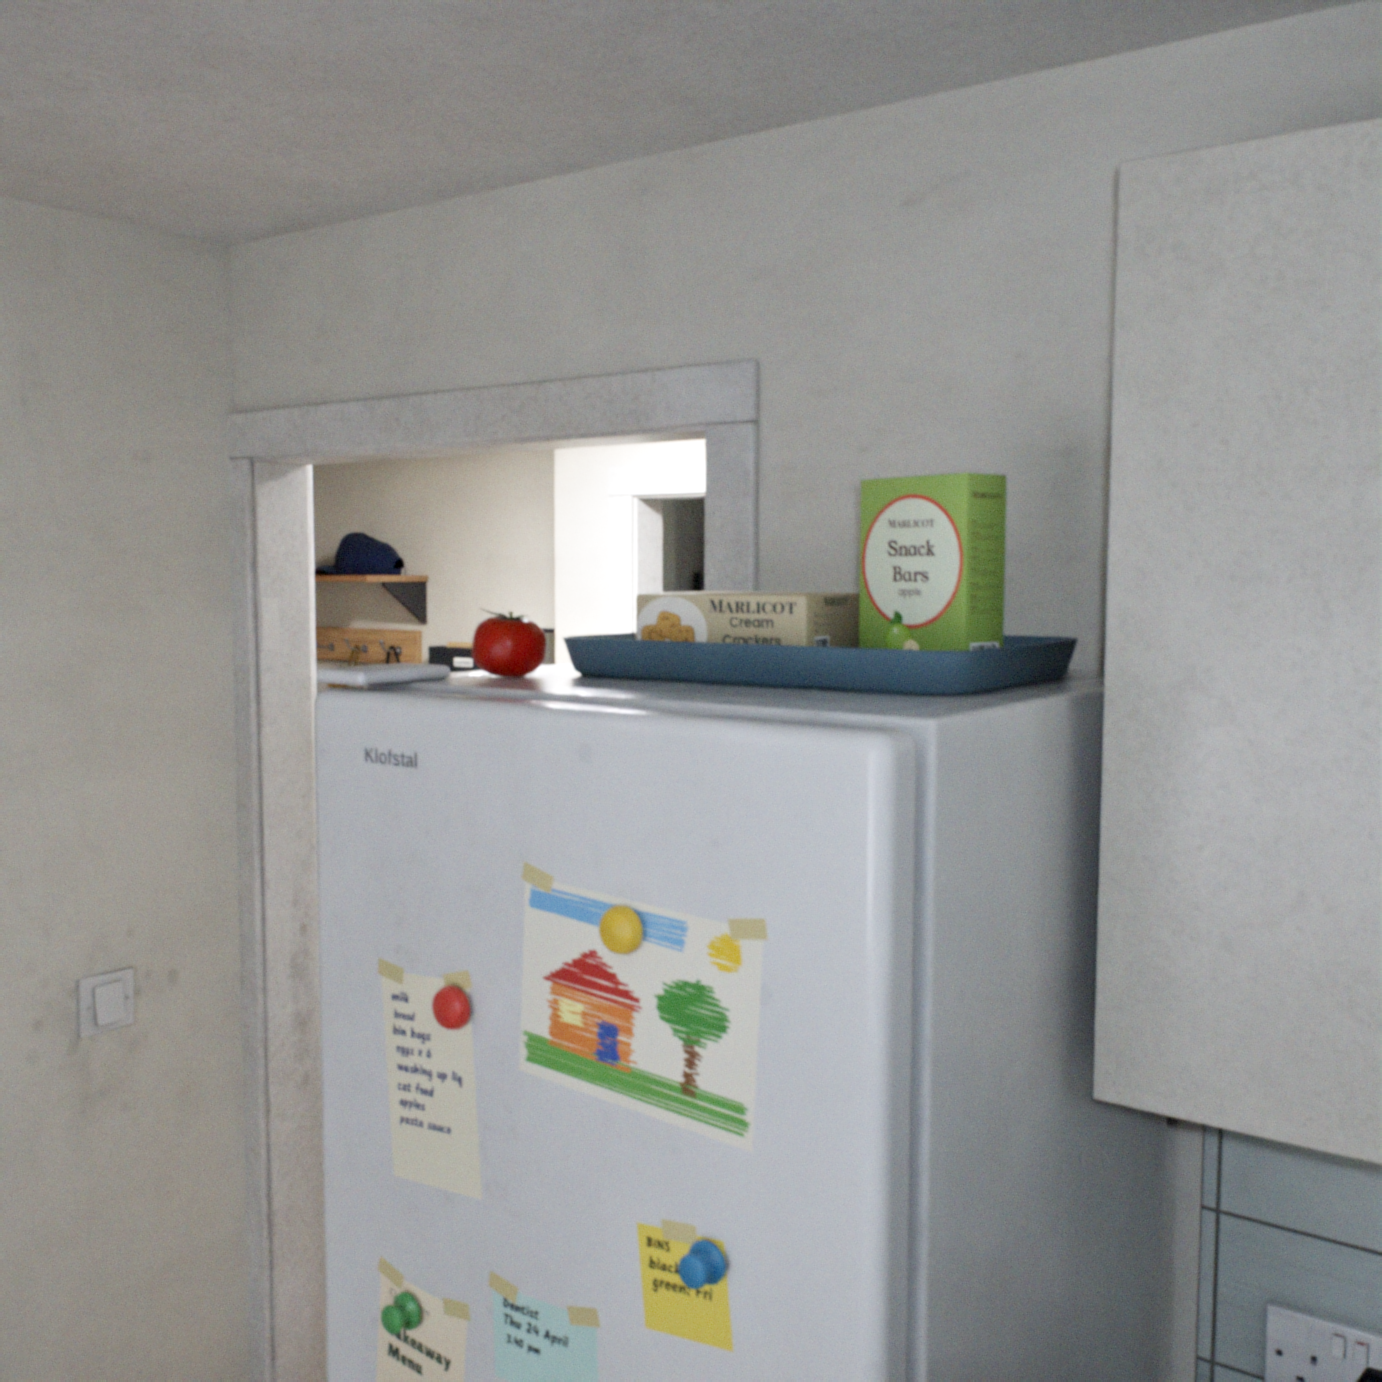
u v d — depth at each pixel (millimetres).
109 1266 2102
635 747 976
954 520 1152
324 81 1441
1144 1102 1087
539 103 1507
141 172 1774
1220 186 1009
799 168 1577
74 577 2000
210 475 2170
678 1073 972
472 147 1665
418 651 4058
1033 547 1444
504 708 1053
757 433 1627
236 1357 2296
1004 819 1007
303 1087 2314
